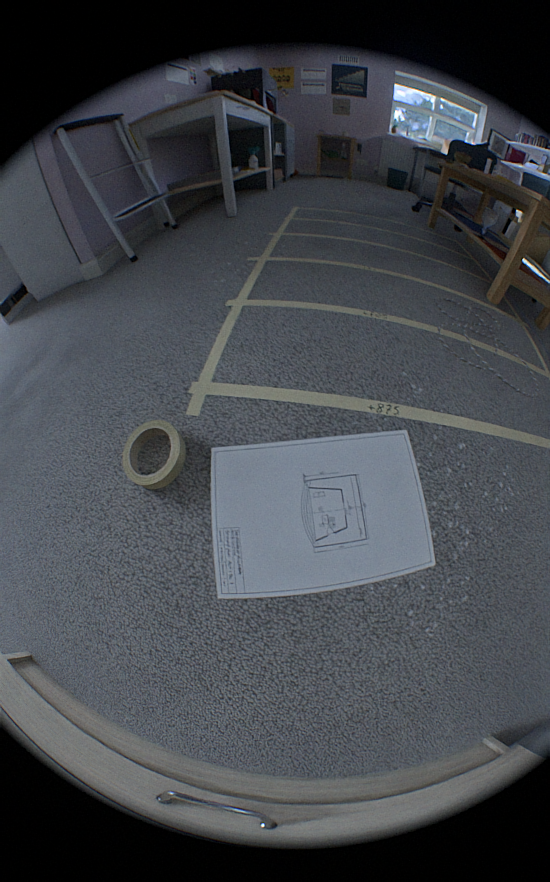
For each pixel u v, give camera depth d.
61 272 0.621
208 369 0.420
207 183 0.660
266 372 0.415
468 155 0.523
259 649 0.248
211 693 0.213
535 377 0.438
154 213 0.768
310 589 0.283
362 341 0.447
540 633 0.202
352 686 0.221
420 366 0.425
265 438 0.366
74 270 0.637
